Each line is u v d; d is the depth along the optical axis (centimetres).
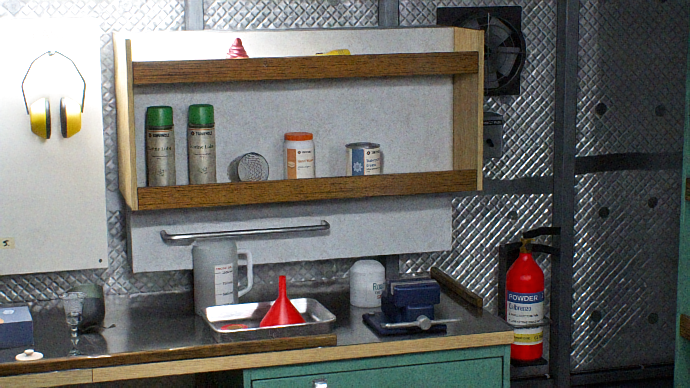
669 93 375.4
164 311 324.8
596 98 369.6
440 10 351.0
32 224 313.9
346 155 322.6
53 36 307.4
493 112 361.8
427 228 342.9
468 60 318.5
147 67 297.6
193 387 352.5
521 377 377.6
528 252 356.9
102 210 317.9
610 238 378.4
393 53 313.7
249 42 321.1
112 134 334.0
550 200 371.5
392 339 299.5
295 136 318.0
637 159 376.5
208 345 287.4
